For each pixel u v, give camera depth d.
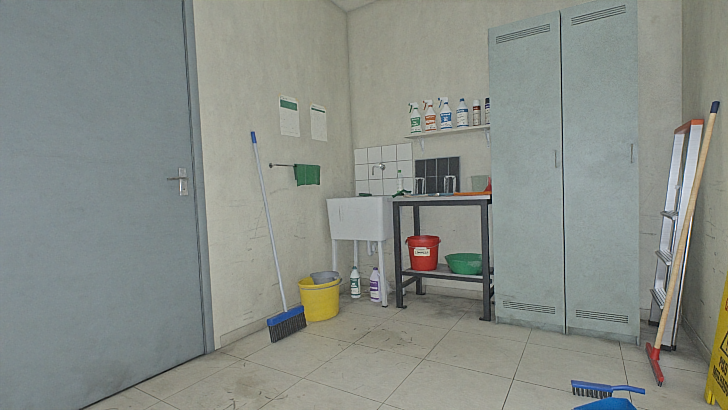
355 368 1.848
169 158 1.925
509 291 2.283
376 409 1.494
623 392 1.540
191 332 2.021
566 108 2.057
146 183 1.823
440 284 3.056
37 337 1.455
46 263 1.482
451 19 2.868
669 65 2.192
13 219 1.398
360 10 3.299
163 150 1.899
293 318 2.362
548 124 2.109
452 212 2.962
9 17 1.395
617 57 1.919
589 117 2.001
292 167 2.729
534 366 1.791
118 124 1.717
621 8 1.903
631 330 1.961
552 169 2.113
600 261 2.016
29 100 1.443
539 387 1.605
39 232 1.464
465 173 2.886
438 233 3.037
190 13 2.021
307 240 2.867
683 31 2.111
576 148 2.043
